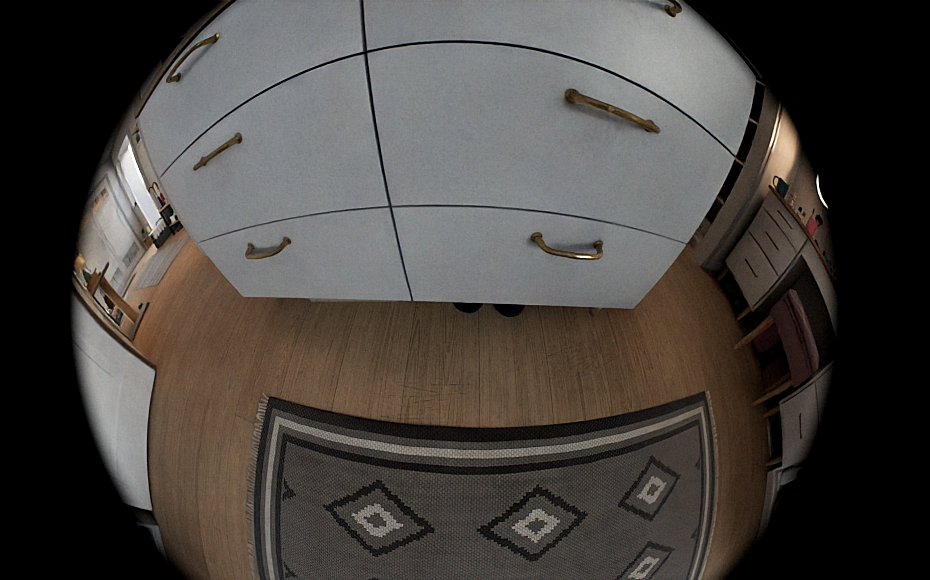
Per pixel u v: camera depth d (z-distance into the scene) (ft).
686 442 1.302
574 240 1.214
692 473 1.076
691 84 0.274
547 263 1.391
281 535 0.919
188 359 1.773
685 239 1.029
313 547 0.931
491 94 0.631
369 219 1.164
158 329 1.978
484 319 2.221
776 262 0.994
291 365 1.903
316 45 0.373
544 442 1.548
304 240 1.270
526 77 0.552
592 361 1.944
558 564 0.901
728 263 2.271
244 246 1.264
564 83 0.540
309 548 0.915
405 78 0.576
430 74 0.568
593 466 1.384
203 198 0.833
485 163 0.895
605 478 1.304
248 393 1.680
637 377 1.812
